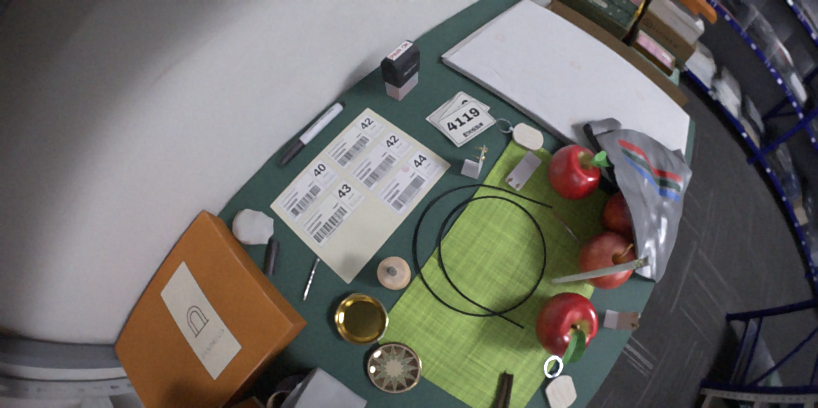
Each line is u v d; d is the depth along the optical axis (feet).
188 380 0.814
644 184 1.124
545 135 1.368
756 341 2.028
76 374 0.565
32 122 0.229
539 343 0.942
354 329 1.048
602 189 1.266
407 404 0.957
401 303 1.095
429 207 1.226
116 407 0.946
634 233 0.861
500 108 1.422
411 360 1.011
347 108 1.424
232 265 0.999
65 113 0.346
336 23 1.099
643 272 1.039
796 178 3.004
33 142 0.255
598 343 1.015
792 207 3.281
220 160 1.079
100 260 0.681
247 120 1.078
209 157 1.014
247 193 1.265
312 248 1.172
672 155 1.213
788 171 3.235
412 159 1.311
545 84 1.439
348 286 1.123
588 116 1.369
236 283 0.975
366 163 1.306
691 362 2.966
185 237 1.035
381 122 1.385
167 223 0.979
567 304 0.891
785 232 3.627
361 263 1.152
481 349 1.027
